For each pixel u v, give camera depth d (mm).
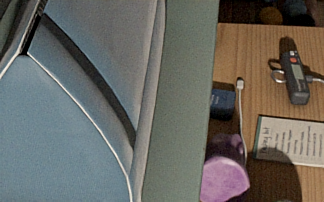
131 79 449
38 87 379
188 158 482
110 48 435
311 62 1269
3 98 390
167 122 517
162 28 577
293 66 1214
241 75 1268
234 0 1936
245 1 1924
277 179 1040
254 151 1093
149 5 533
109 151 397
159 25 556
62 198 432
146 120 468
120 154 399
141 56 482
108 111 402
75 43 404
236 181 975
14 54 369
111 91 416
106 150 397
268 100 1199
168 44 599
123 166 402
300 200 996
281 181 1035
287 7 1807
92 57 411
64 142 400
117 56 440
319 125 1118
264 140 1111
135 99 446
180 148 492
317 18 1809
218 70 1290
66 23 406
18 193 439
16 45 372
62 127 393
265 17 1777
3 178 433
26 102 388
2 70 378
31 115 393
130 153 415
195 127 508
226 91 1211
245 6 1903
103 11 451
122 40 458
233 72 1278
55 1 409
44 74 372
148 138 485
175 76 562
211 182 986
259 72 1267
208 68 564
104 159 401
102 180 413
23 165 421
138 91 457
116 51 442
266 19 1772
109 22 451
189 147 491
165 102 536
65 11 412
